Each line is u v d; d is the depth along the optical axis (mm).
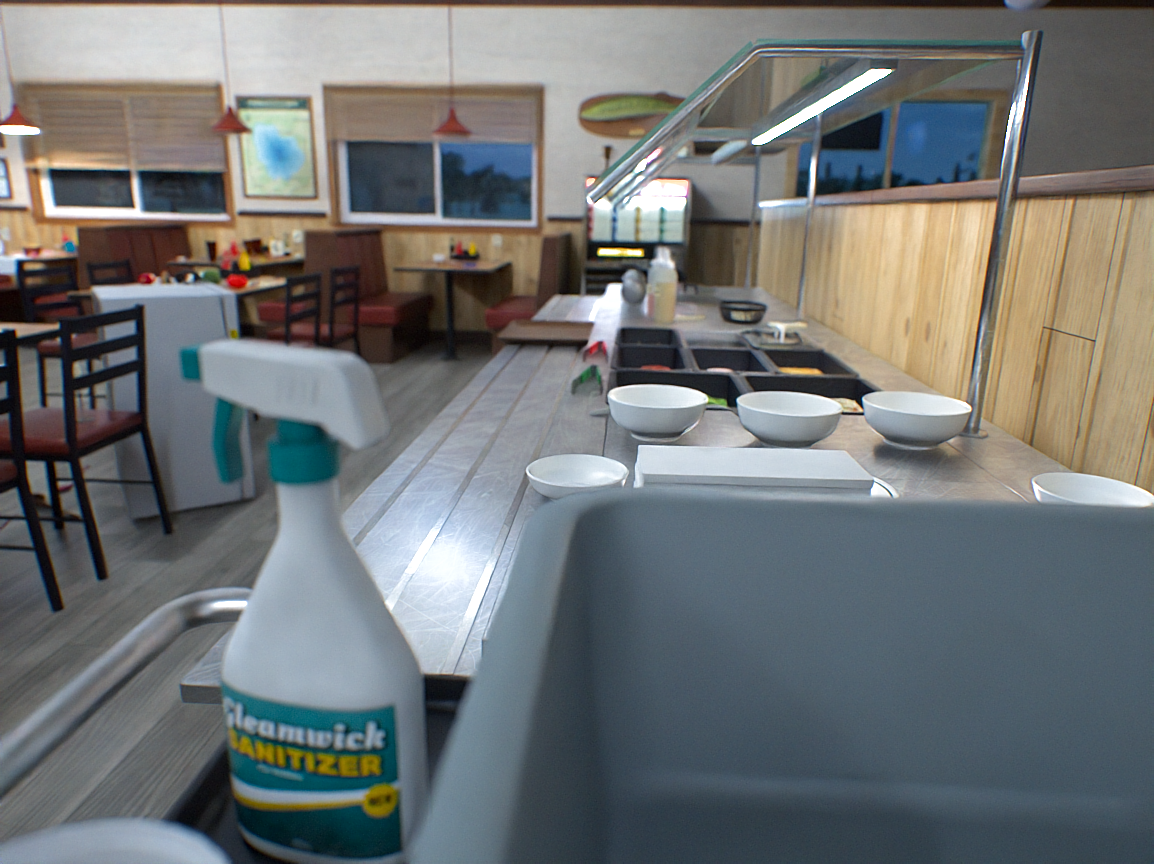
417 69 6680
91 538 2524
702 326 2355
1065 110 6431
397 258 7117
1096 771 452
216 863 246
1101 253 1050
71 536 2893
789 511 442
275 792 398
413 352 6747
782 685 456
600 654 441
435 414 4716
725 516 444
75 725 398
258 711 387
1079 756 451
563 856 284
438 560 889
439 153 6946
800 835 434
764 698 458
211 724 1860
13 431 2202
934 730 454
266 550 2806
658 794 460
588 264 6395
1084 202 1094
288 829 402
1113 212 1027
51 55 6850
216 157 6938
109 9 6718
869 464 1066
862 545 442
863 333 2108
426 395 5194
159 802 1614
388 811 395
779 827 439
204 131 6876
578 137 6739
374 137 6787
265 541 2882
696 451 698
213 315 3020
